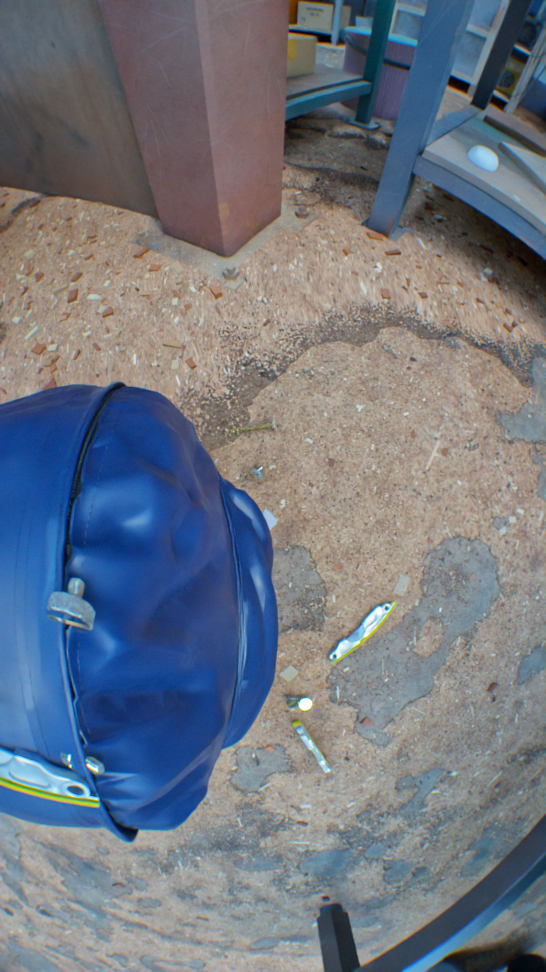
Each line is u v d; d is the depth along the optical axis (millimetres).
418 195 596
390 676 412
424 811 346
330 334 513
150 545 136
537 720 376
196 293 509
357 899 284
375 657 419
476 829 321
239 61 193
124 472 133
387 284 521
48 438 134
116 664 106
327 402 490
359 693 407
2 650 84
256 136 329
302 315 512
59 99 276
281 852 331
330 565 446
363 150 654
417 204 584
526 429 486
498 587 435
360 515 459
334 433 481
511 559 443
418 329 519
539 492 464
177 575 149
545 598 427
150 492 136
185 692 149
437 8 107
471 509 460
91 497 122
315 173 610
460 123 407
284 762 383
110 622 107
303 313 512
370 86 534
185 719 133
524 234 347
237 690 218
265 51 195
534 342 524
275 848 334
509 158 351
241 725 234
